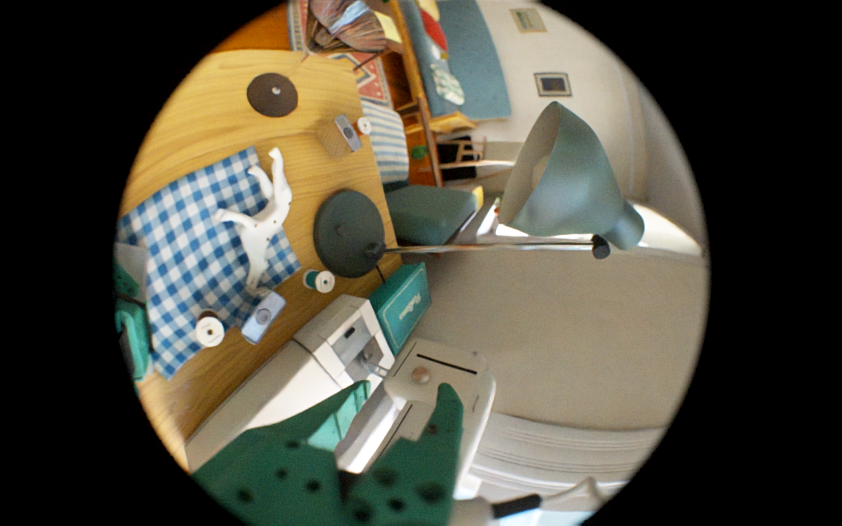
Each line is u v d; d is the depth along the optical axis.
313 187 0.270
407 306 0.431
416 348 0.248
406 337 0.440
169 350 0.106
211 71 0.075
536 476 0.179
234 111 0.136
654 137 0.662
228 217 0.141
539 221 0.122
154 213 0.086
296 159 0.235
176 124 0.074
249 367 0.201
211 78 0.082
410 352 0.244
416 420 0.168
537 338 0.450
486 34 1.010
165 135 0.067
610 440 0.160
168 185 0.095
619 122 0.961
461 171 2.237
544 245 0.193
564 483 0.144
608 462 0.129
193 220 0.133
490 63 1.227
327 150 0.270
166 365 0.098
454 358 0.221
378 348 0.332
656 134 0.608
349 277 0.335
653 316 0.323
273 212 0.201
